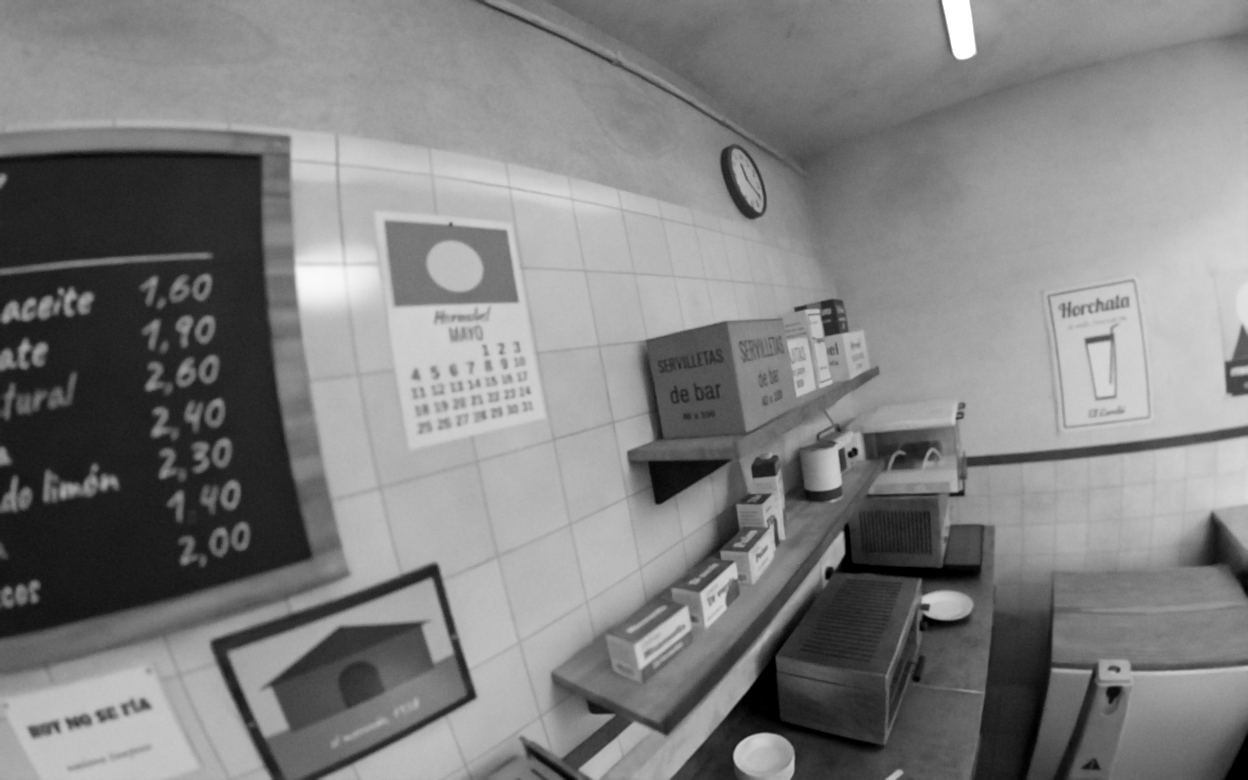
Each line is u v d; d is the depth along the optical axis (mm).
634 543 877
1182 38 757
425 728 529
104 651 285
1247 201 756
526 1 868
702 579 787
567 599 742
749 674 1034
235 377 429
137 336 354
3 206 236
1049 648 1105
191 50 405
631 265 983
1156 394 1162
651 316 1009
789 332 1355
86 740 232
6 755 151
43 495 262
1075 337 1388
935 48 1179
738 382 813
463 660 576
